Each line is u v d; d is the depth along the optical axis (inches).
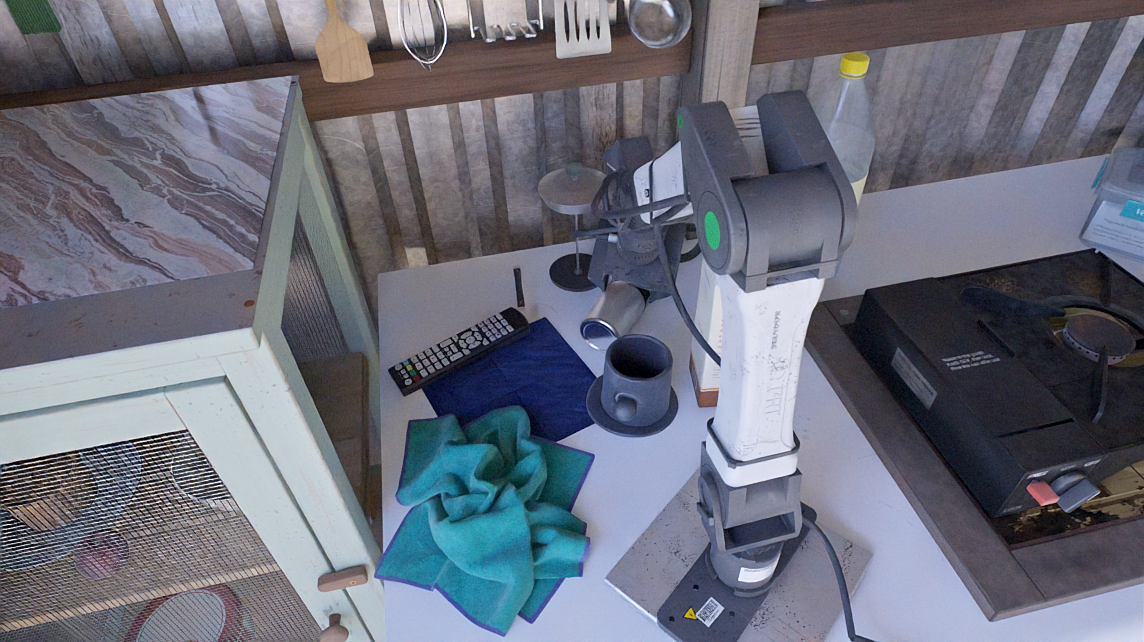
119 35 31.96
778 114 18.47
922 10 38.67
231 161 25.02
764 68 40.73
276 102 28.77
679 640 24.12
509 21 35.48
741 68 36.41
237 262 20.32
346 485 26.70
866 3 37.94
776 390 20.20
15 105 31.17
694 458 30.81
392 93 34.76
